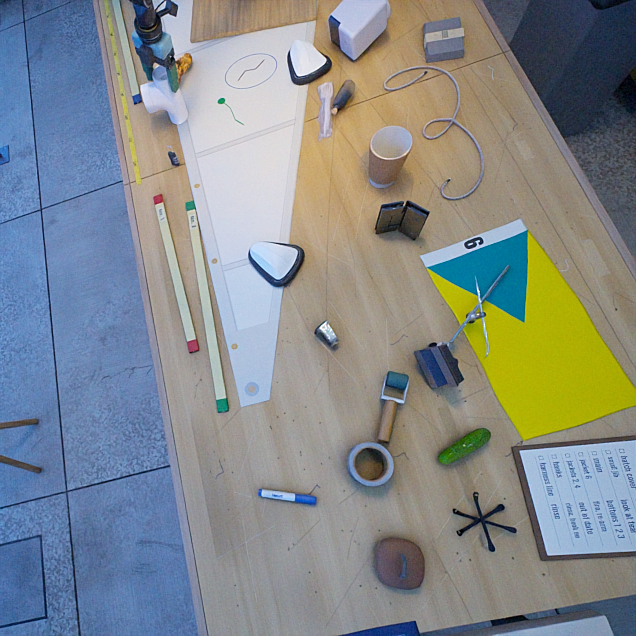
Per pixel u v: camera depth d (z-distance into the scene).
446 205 0.939
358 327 0.907
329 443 0.856
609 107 1.754
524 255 0.875
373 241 0.952
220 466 0.888
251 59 1.167
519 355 0.826
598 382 0.786
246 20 1.191
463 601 0.739
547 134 0.935
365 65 1.084
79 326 1.999
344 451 0.846
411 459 0.817
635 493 0.726
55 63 2.525
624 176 1.667
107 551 1.691
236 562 0.832
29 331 2.050
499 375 0.823
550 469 0.761
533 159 0.927
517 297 0.855
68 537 1.739
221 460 0.891
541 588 0.722
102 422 1.844
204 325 0.982
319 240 0.980
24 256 2.180
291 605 0.792
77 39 2.542
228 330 0.966
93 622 1.629
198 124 1.144
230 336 0.961
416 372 0.858
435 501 0.789
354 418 0.859
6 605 1.715
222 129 1.123
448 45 1.028
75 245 2.132
